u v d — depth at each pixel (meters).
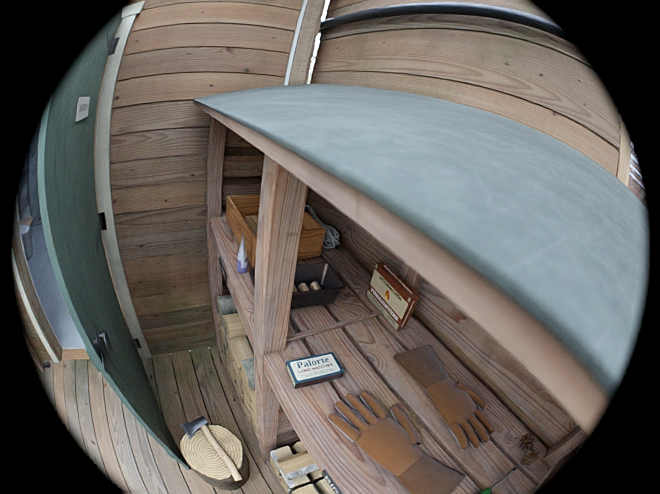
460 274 0.075
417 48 0.697
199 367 1.549
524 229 0.072
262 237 0.481
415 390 0.580
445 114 0.305
